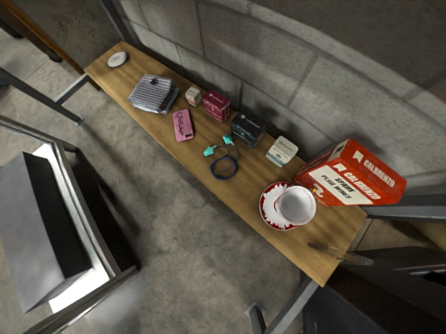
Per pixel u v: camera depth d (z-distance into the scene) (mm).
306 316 485
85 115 848
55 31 570
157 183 702
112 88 646
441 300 229
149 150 751
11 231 425
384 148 327
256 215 464
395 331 211
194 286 576
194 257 608
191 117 570
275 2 258
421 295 251
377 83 247
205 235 630
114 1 624
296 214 400
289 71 363
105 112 842
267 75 424
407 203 315
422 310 216
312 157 580
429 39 163
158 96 535
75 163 760
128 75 662
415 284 289
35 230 422
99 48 746
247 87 531
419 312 216
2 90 1000
